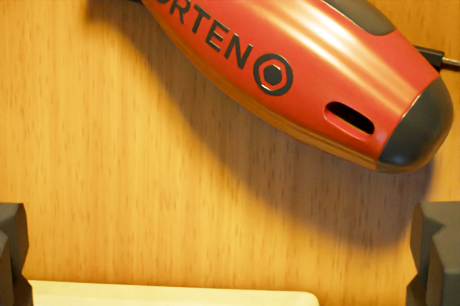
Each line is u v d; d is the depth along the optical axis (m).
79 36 0.245
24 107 0.255
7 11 0.249
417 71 0.200
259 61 0.202
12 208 0.114
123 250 0.256
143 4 0.237
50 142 0.255
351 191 0.232
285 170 0.236
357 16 0.201
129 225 0.254
